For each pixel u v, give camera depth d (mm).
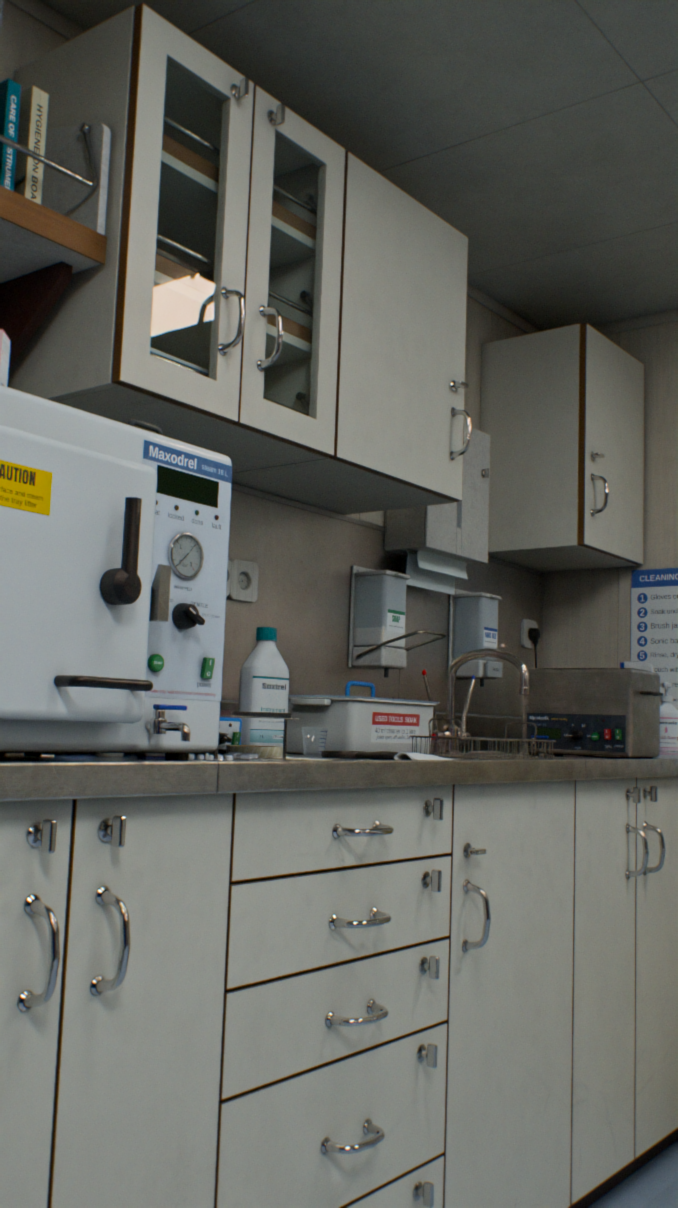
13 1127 1097
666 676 3078
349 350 2060
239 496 2269
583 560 3099
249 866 1387
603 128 2251
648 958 2382
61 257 1630
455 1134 1741
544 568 3275
